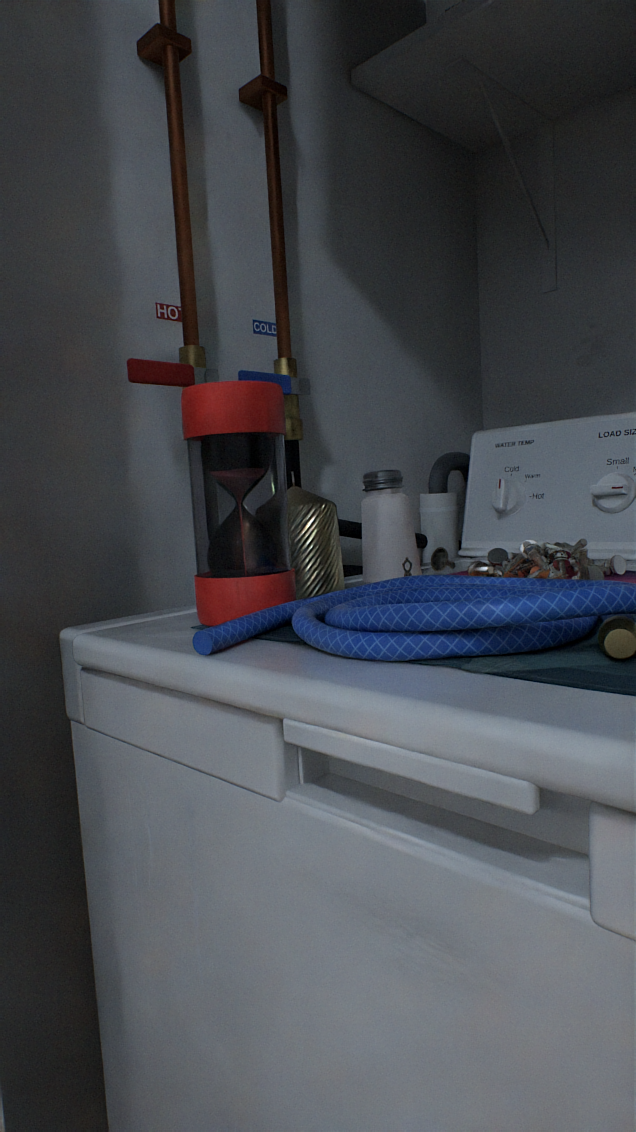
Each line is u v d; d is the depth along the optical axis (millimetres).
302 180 872
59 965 676
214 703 424
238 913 431
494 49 863
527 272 1095
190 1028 486
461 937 314
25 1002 654
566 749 257
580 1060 279
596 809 262
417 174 1034
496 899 299
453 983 320
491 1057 309
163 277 737
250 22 809
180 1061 501
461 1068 322
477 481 949
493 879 300
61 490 665
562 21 818
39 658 654
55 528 662
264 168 829
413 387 1041
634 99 963
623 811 256
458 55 871
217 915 448
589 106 1005
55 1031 675
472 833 331
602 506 815
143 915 515
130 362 646
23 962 651
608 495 811
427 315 1061
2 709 632
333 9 903
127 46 701
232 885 433
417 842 328
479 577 561
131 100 705
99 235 685
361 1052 368
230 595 498
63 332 662
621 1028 266
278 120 842
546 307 1080
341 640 392
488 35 836
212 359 784
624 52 884
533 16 806
